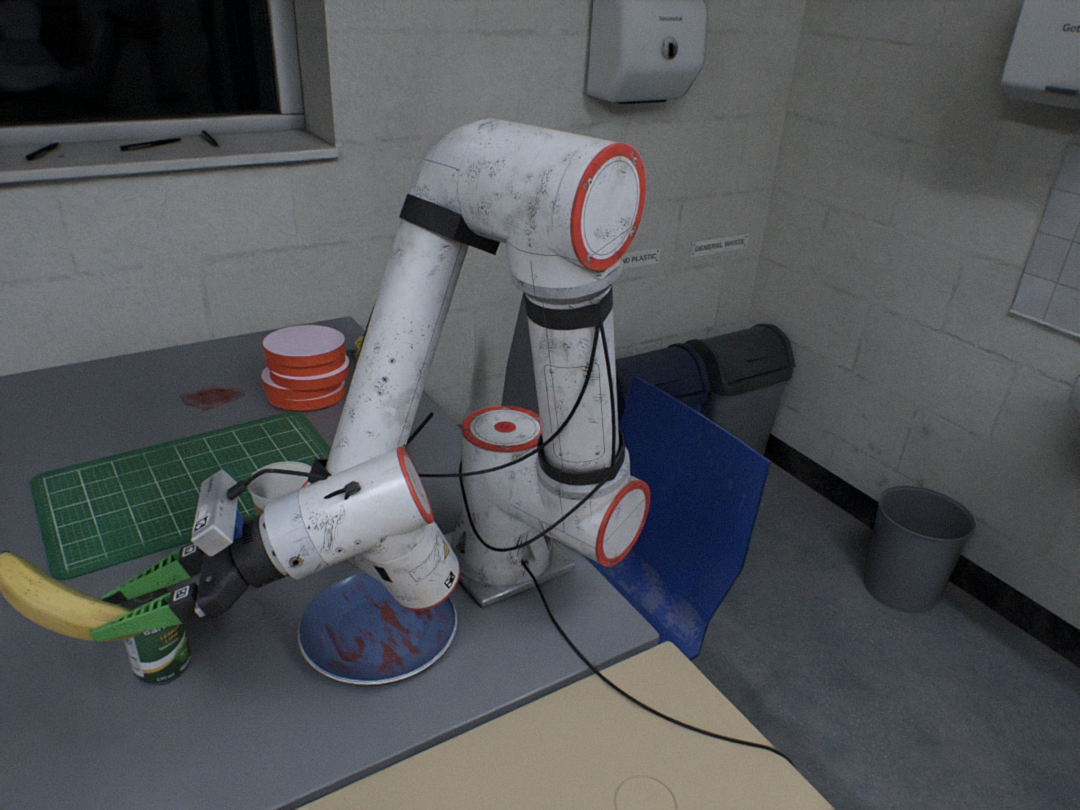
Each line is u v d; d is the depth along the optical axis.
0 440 1.412
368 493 0.735
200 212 1.712
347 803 0.844
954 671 2.018
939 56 2.012
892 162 2.185
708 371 2.491
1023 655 2.077
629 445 1.616
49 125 1.689
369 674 0.976
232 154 1.678
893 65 2.122
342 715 0.940
